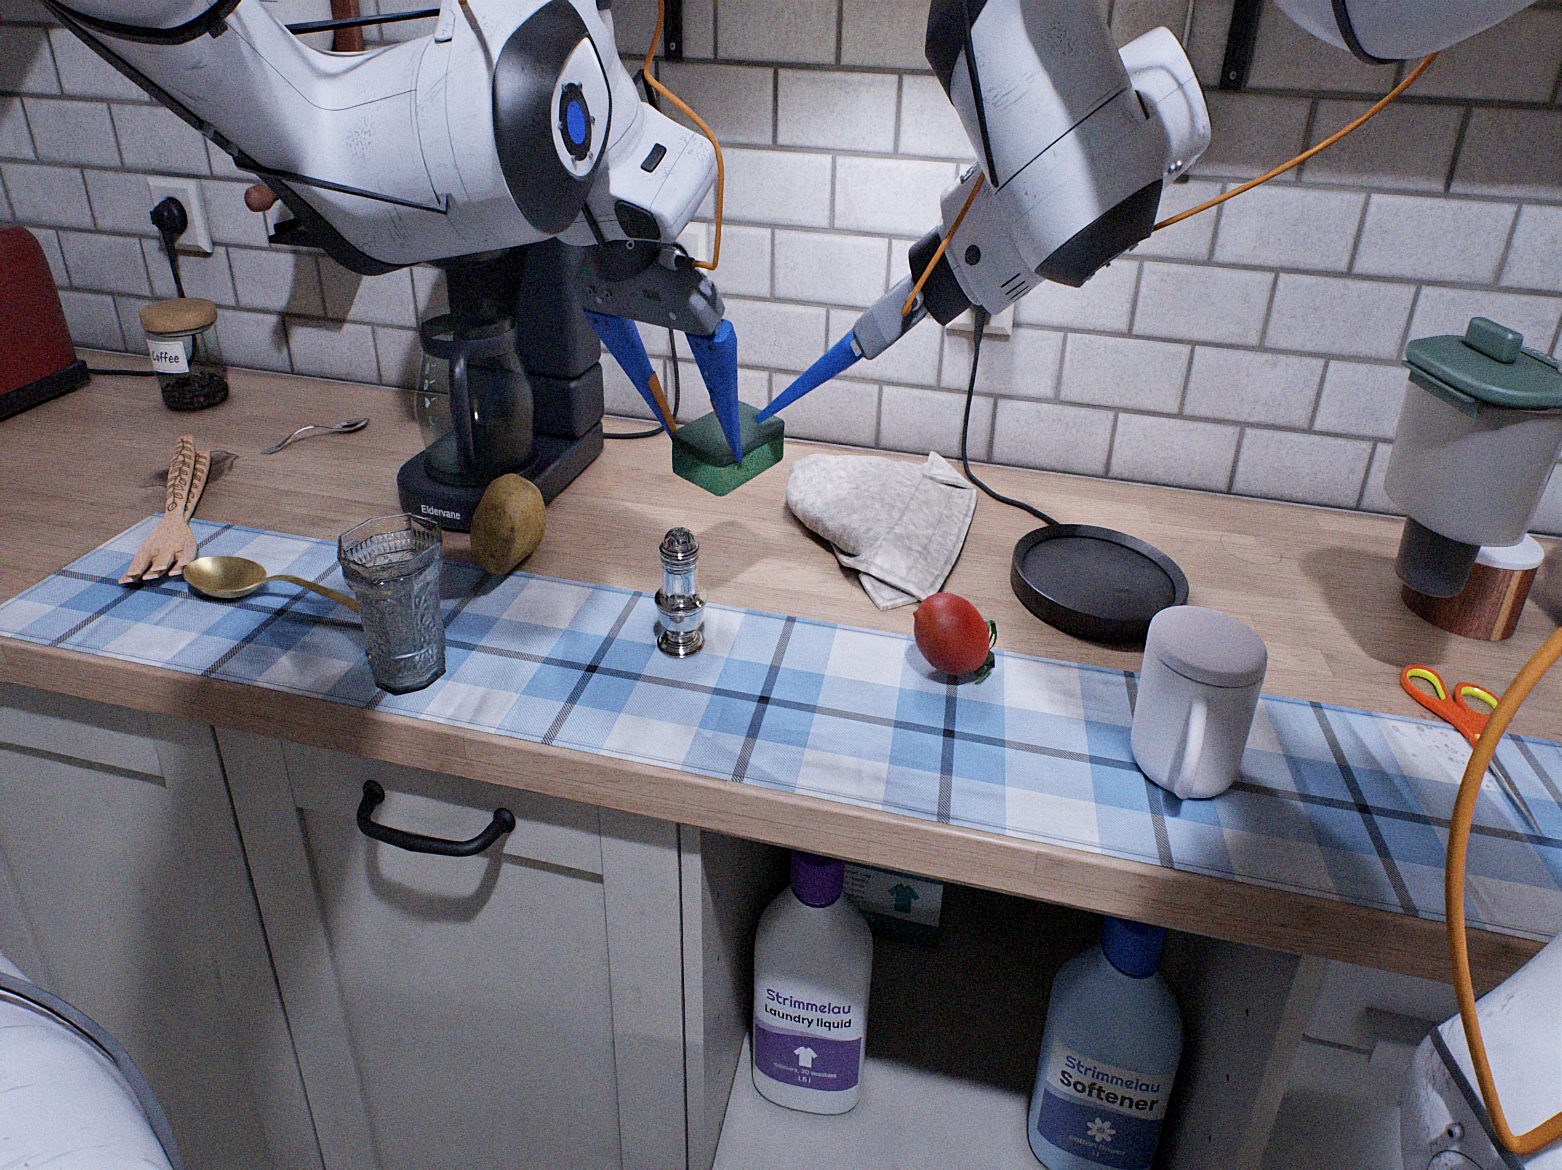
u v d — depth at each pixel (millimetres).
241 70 432
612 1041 868
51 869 963
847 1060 939
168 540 927
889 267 1134
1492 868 648
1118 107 528
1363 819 684
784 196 1129
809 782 696
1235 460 1128
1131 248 582
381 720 742
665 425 808
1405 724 779
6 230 1198
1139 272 1074
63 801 916
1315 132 985
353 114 485
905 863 679
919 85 1051
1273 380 1084
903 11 1028
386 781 795
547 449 1084
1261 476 1127
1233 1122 755
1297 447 1105
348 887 869
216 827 867
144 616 846
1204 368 1095
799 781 697
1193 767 639
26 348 1216
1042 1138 925
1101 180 528
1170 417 1127
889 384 1188
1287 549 1032
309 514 1021
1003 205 572
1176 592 911
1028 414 1161
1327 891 626
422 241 514
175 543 924
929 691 794
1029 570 938
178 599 871
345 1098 984
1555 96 930
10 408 1203
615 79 571
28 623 831
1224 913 635
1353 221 1007
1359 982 725
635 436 1223
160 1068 1058
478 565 941
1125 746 743
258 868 876
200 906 930
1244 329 1070
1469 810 237
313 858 865
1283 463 1116
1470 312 1014
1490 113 946
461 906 845
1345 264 1024
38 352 1233
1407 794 708
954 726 756
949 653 772
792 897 900
